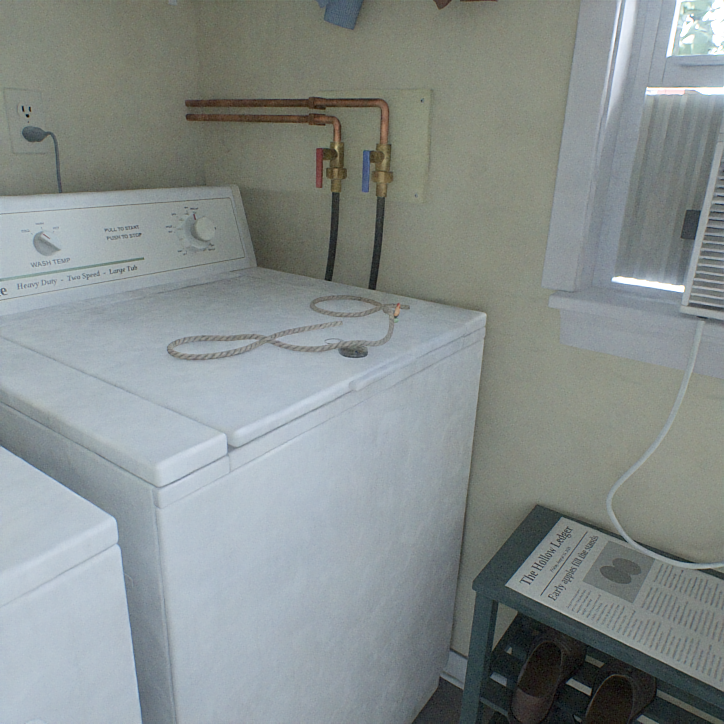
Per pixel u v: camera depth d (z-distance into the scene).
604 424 1.063
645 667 0.812
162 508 0.555
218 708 0.690
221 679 0.682
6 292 0.948
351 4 1.072
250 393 0.692
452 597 1.256
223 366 0.770
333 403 0.737
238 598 0.673
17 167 1.138
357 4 1.075
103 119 1.250
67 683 0.461
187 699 0.642
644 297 1.013
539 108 0.988
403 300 1.118
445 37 1.049
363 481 0.840
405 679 1.147
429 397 0.948
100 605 0.469
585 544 1.042
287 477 0.695
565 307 0.999
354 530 0.852
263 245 1.437
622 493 1.077
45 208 1.004
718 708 1.012
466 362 1.033
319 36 1.196
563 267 1.020
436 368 0.944
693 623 0.876
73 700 0.469
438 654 1.268
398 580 1.014
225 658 0.679
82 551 0.444
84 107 1.213
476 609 0.969
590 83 0.923
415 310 1.055
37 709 0.444
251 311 1.013
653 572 0.979
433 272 1.185
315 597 0.808
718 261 0.831
